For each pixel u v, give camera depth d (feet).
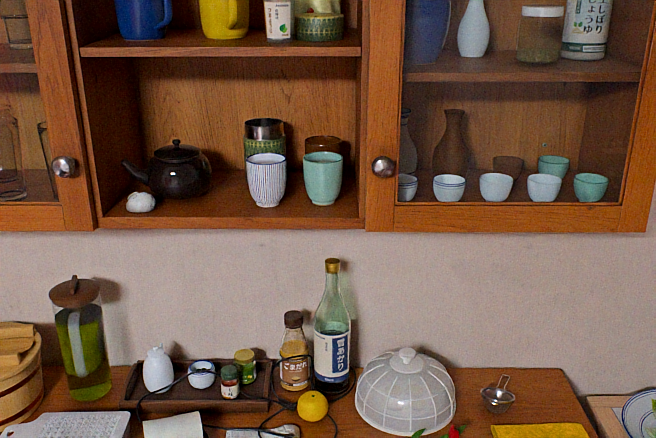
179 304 4.696
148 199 3.538
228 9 3.363
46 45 3.094
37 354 4.249
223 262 4.561
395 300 4.654
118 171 3.752
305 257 4.536
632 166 3.274
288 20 3.224
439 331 4.746
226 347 4.828
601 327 4.711
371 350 4.818
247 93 4.070
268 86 4.051
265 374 4.666
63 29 3.068
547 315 4.681
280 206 3.635
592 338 4.748
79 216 3.427
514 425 4.148
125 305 4.706
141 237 4.498
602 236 4.439
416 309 4.680
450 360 4.840
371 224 3.417
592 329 4.719
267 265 4.565
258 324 4.749
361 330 4.754
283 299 4.666
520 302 4.644
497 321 4.706
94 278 4.626
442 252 4.504
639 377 4.870
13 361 4.087
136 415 4.189
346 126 4.140
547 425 4.130
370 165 3.294
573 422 4.220
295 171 4.213
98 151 3.435
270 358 4.859
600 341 4.756
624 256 4.494
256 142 3.830
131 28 3.346
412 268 4.555
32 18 3.047
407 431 4.107
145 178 3.691
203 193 3.837
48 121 3.234
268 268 4.573
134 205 3.524
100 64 3.461
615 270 4.535
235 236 4.484
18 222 3.446
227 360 4.729
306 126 4.144
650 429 4.328
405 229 3.426
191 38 3.474
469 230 3.422
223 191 3.867
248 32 3.721
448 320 4.710
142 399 4.411
